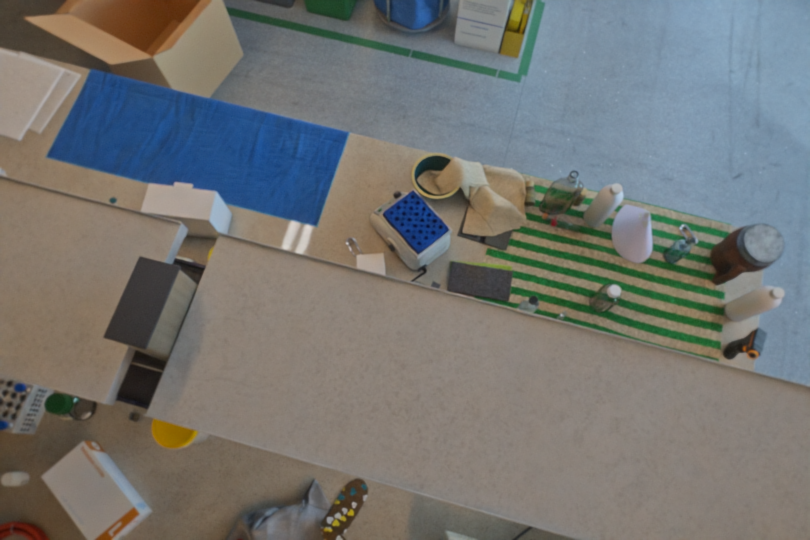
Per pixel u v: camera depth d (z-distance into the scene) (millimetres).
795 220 2716
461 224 1708
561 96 2909
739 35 3041
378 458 885
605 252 1676
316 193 1734
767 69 2977
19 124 1792
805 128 2871
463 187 1670
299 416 902
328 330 945
